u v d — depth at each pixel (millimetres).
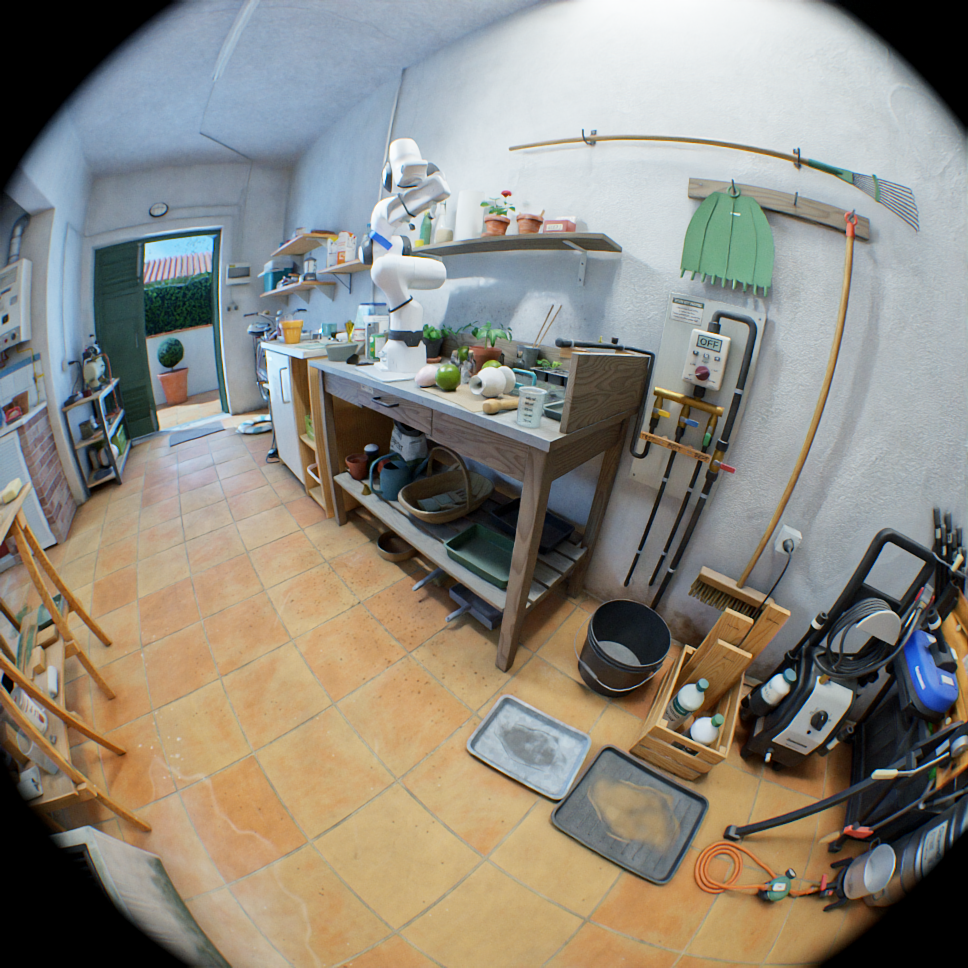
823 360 645
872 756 440
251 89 810
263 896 239
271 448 2224
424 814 599
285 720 746
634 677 904
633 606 1114
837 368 623
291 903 256
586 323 1095
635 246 890
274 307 2959
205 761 517
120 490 1507
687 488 988
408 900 366
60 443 997
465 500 1349
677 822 560
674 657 1132
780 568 876
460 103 1008
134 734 442
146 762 393
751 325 714
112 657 613
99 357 1349
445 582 1423
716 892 317
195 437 2427
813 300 609
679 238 795
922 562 500
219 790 461
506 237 985
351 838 490
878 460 591
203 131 1013
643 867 454
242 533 1468
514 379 889
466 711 911
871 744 488
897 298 416
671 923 271
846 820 325
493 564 1115
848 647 717
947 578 405
